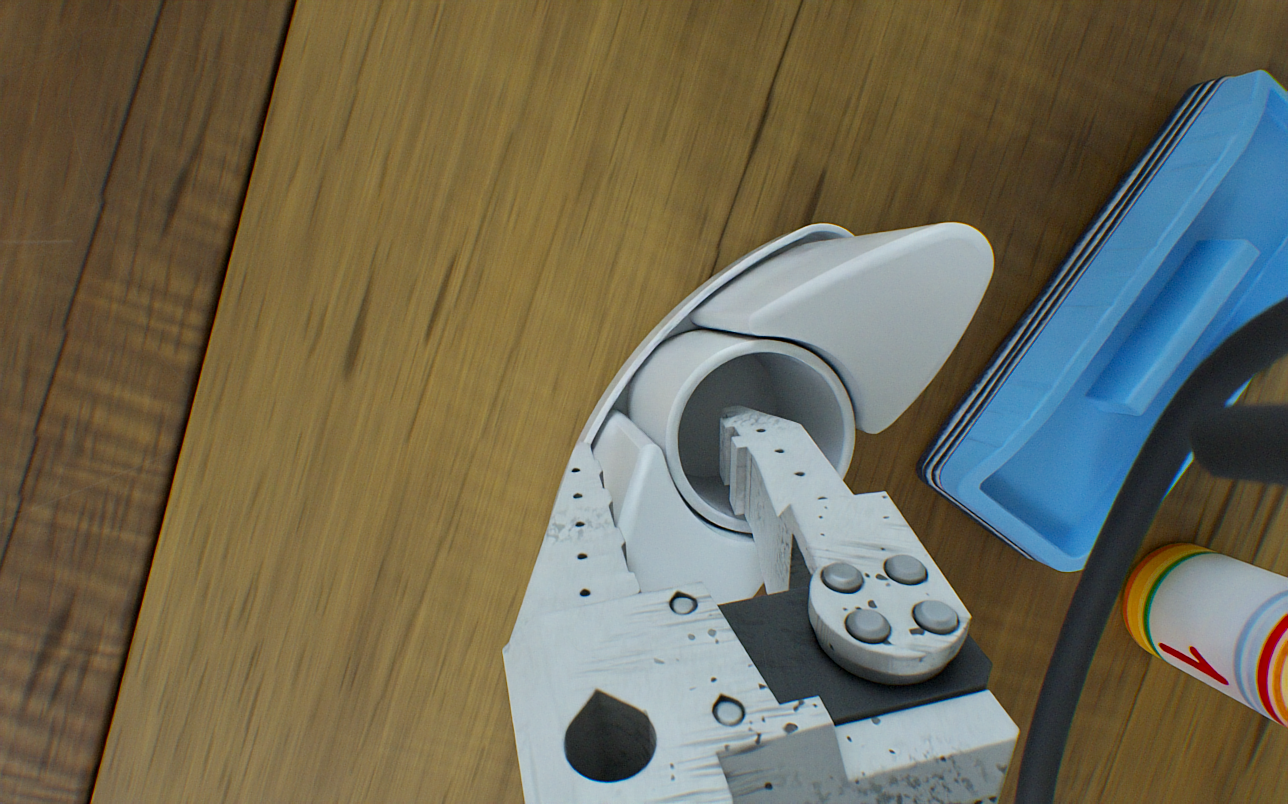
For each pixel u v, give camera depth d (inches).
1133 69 10.04
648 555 6.75
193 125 8.55
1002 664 10.80
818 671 4.68
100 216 8.53
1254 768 11.61
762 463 6.71
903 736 4.33
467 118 8.97
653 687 4.45
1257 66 10.28
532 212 9.19
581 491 6.59
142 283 8.66
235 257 8.79
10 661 8.94
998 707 4.46
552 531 6.12
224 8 8.46
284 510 9.20
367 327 9.08
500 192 9.11
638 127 9.25
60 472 8.78
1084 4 9.84
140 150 8.50
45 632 8.96
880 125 9.66
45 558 8.86
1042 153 10.00
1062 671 3.05
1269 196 9.62
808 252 8.30
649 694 4.41
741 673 4.50
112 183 8.50
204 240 8.70
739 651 4.63
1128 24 9.96
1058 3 9.79
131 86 8.42
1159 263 8.82
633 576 5.59
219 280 8.84
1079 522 9.77
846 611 4.67
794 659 4.76
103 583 8.98
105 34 8.32
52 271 8.52
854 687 4.57
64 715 9.09
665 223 9.43
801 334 7.03
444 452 9.38
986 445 9.16
